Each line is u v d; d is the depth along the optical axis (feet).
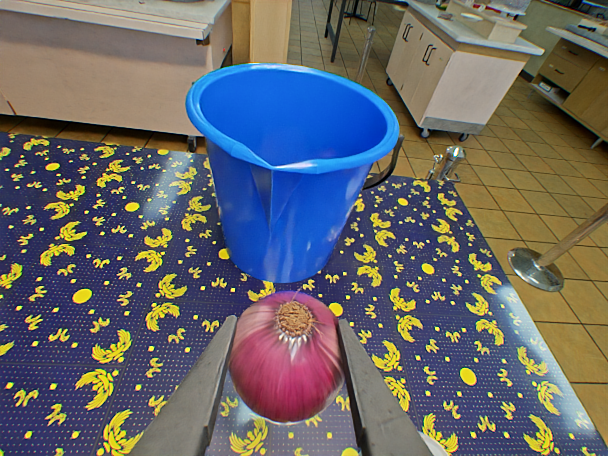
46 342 1.255
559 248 5.565
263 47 6.372
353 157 0.981
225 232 1.507
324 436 1.168
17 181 1.855
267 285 1.600
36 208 1.732
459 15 8.482
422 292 1.717
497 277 1.883
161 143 7.291
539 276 5.850
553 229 7.188
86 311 1.367
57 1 4.707
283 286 1.610
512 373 1.458
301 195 1.093
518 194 8.047
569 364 4.765
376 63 14.296
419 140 9.392
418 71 9.250
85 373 1.197
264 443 1.125
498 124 11.241
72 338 1.280
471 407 1.321
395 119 1.232
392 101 11.292
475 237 2.118
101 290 1.447
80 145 2.188
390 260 1.851
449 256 1.950
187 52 5.533
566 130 11.832
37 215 1.699
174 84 5.960
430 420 1.261
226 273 1.615
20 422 1.064
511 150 9.856
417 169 8.180
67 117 6.437
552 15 14.778
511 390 1.400
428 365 1.425
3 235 1.577
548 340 5.017
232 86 1.402
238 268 1.648
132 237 1.689
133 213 1.812
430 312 1.632
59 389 1.148
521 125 11.507
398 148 1.273
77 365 1.213
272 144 1.771
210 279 1.575
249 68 1.421
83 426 1.082
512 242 6.633
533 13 15.924
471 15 7.337
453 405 1.316
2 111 6.246
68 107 6.272
